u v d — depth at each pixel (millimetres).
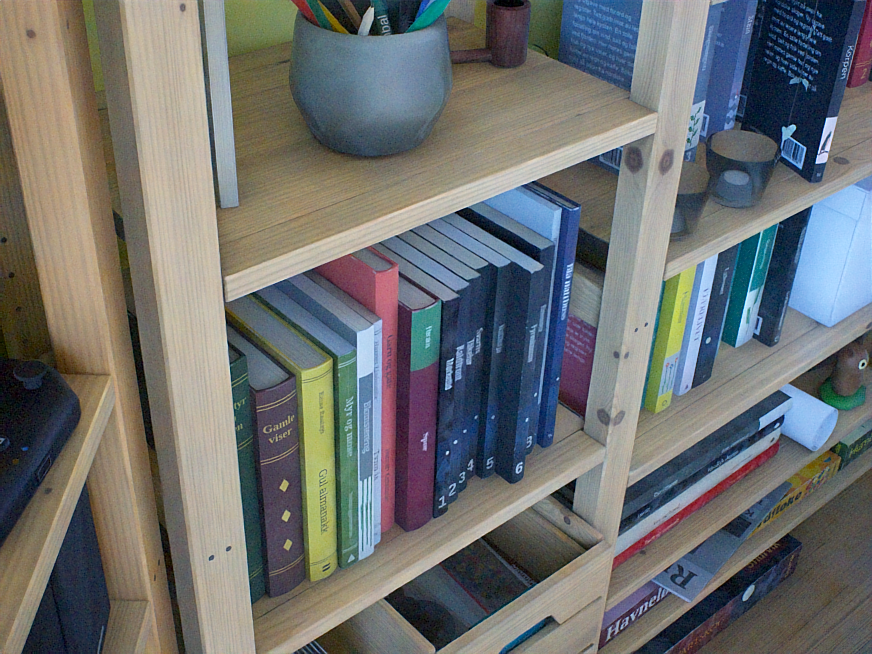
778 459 1494
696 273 1198
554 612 1140
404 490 980
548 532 1205
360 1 846
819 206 1357
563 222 966
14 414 587
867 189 1297
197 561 786
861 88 1382
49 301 629
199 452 738
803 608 1606
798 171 1181
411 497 983
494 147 845
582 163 1186
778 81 1182
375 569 968
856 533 1733
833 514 1765
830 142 1145
